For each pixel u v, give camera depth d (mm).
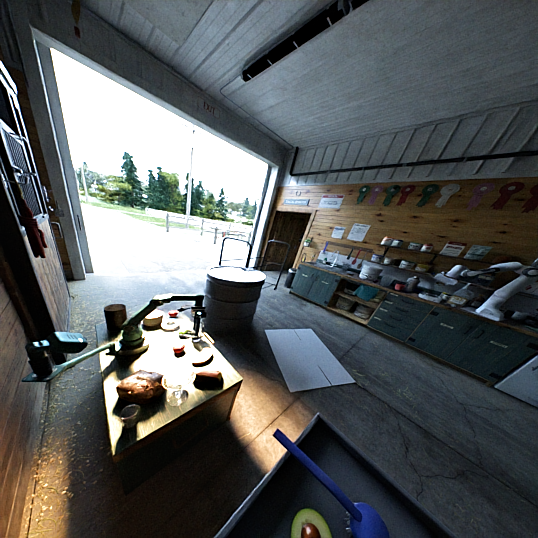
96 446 881
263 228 4395
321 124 2719
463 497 937
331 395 1409
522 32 1279
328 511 380
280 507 374
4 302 820
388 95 1999
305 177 3605
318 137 3086
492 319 1755
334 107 2325
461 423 1368
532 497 989
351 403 1370
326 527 333
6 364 740
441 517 850
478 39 1361
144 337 959
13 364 796
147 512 717
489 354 1794
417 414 1378
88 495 732
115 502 727
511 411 1575
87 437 908
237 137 3000
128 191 36268
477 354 1853
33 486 730
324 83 1979
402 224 2613
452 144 2165
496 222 2016
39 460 800
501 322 1715
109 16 1682
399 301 2270
